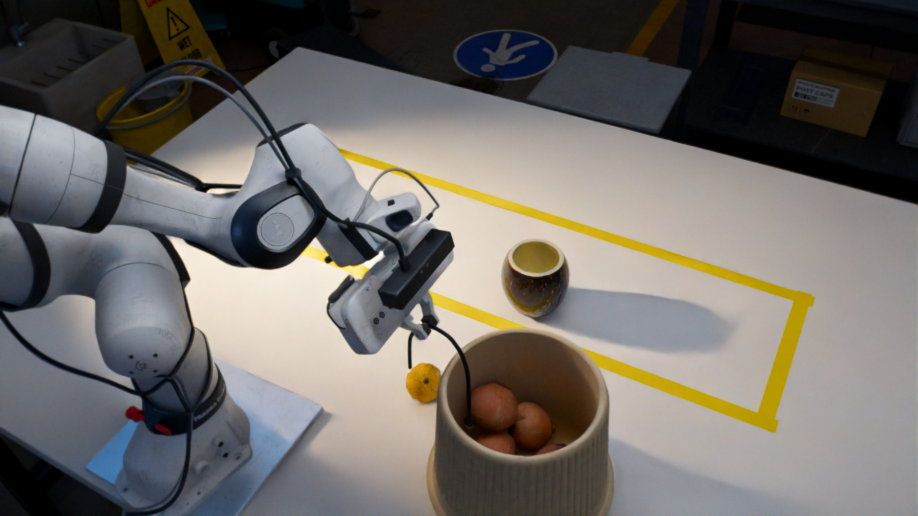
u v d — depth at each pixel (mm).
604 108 2153
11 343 1426
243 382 1324
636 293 1458
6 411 1311
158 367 942
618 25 3785
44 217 762
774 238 1555
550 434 1155
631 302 1442
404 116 1934
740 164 1738
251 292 1500
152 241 1026
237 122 1945
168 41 3331
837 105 2649
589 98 2194
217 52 3744
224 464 1196
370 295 943
